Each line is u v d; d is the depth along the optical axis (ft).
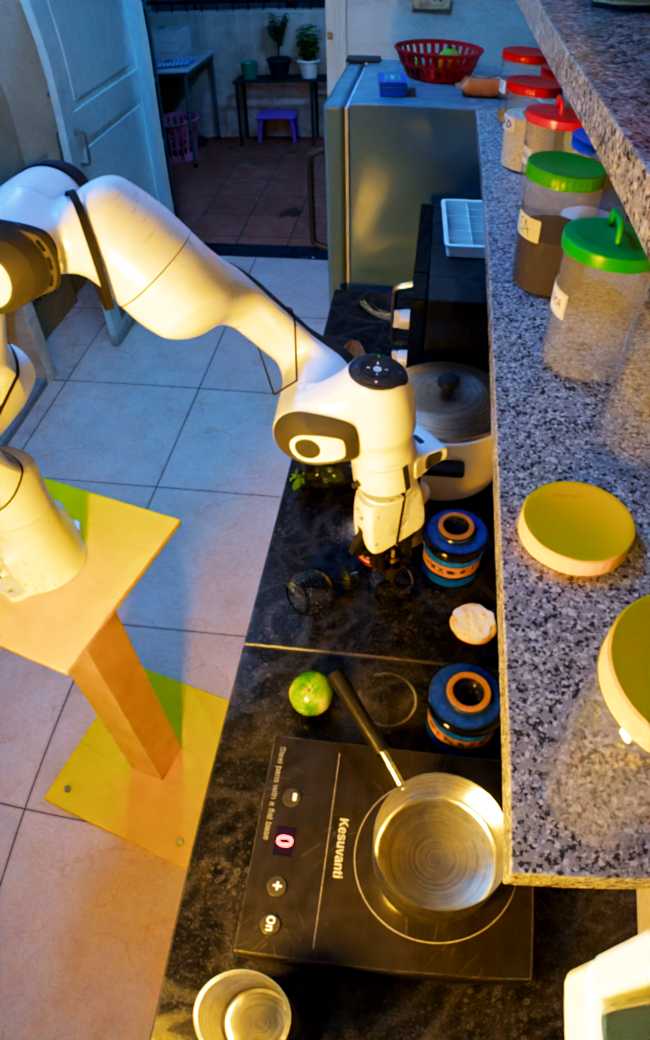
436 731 3.078
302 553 3.961
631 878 1.333
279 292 11.264
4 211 2.026
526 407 2.347
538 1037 2.339
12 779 5.832
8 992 4.647
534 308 2.775
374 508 3.001
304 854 2.670
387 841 2.690
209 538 7.689
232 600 7.112
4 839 5.459
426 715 3.233
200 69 15.322
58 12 7.228
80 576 3.740
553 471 2.134
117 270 2.163
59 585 3.685
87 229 2.064
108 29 8.333
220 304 2.361
